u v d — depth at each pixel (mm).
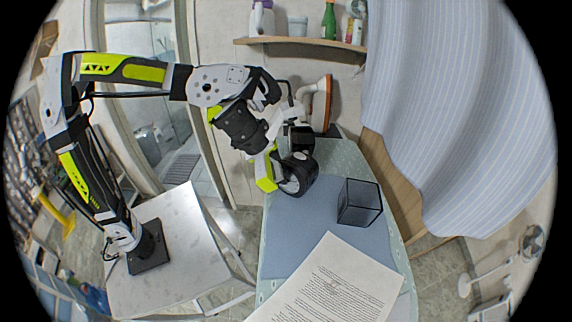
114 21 406
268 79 215
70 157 80
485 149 62
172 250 296
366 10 314
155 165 1739
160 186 1323
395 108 260
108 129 741
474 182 76
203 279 257
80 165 97
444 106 131
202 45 500
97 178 143
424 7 82
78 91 77
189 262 282
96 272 528
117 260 225
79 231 731
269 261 260
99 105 591
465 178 90
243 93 196
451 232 104
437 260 782
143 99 1896
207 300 723
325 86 520
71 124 76
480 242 526
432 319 386
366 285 209
